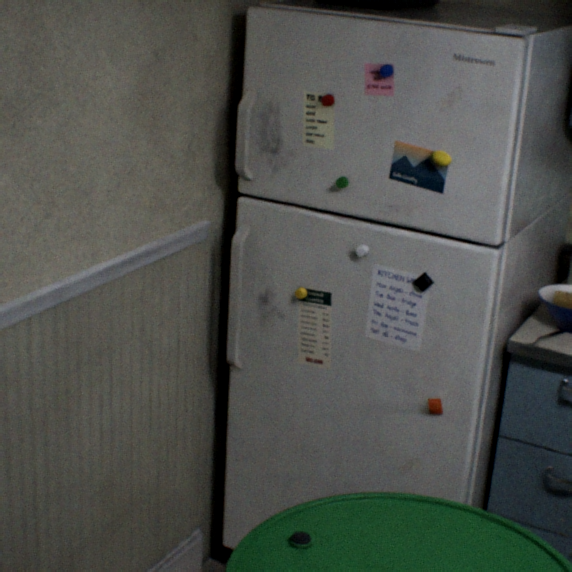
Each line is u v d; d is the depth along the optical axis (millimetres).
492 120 2364
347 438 2784
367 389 2713
